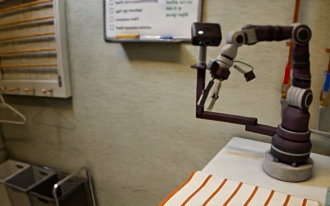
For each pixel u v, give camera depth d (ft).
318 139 3.848
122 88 4.312
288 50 3.377
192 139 4.420
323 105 3.462
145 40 3.597
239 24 3.373
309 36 2.421
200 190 2.780
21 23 4.135
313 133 3.828
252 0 3.173
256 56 3.530
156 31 3.674
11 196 5.272
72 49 4.185
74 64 4.322
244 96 3.852
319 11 3.025
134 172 5.092
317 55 3.304
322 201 2.823
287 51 3.387
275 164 3.052
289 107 2.900
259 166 3.338
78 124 4.935
